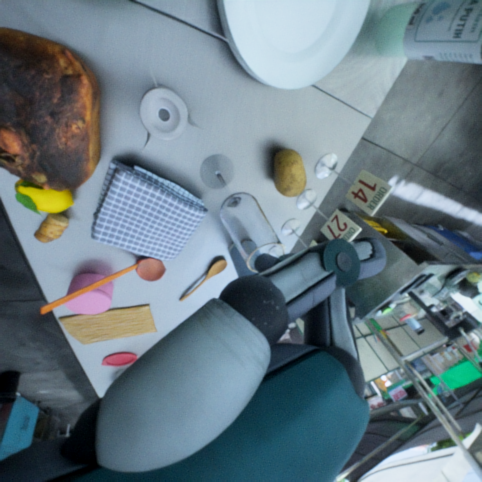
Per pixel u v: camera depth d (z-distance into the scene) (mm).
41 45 178
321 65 280
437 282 1490
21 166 227
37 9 196
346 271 64
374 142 1436
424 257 1520
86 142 236
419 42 249
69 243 406
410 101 1283
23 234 364
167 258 417
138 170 329
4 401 2061
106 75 255
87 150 242
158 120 279
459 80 1263
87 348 703
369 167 1589
